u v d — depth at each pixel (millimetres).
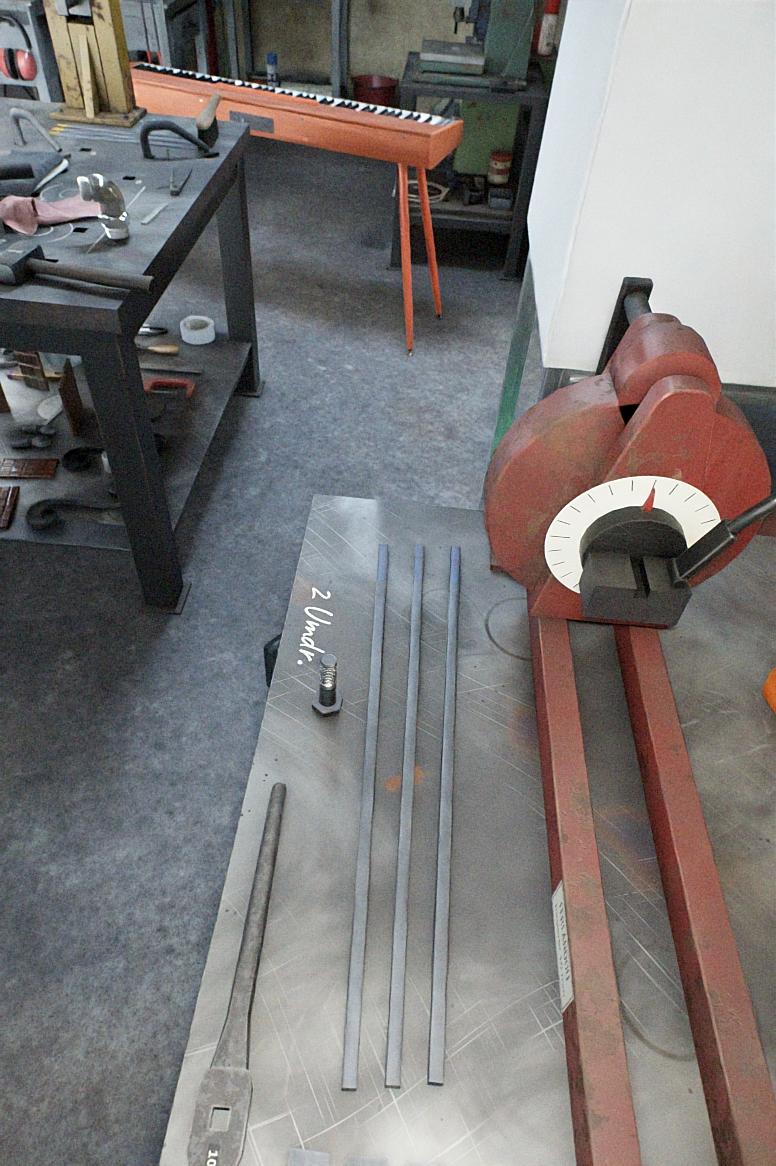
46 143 1892
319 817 624
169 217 1614
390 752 671
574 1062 493
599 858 613
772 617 818
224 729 1669
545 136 1483
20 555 2016
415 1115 486
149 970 1319
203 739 1648
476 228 3306
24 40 2999
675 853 580
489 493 693
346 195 4084
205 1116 470
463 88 3021
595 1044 485
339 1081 496
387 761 665
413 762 654
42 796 1535
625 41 916
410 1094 494
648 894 595
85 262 1434
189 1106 483
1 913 1373
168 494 1913
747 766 683
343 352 2889
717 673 758
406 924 558
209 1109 473
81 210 1589
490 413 2645
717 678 754
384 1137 477
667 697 683
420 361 2874
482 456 2459
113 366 1414
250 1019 518
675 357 580
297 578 819
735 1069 481
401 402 2662
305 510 2215
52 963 1320
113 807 1526
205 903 1403
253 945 539
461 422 2594
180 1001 1288
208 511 2187
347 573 829
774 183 1010
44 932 1354
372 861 600
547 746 650
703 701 732
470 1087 498
